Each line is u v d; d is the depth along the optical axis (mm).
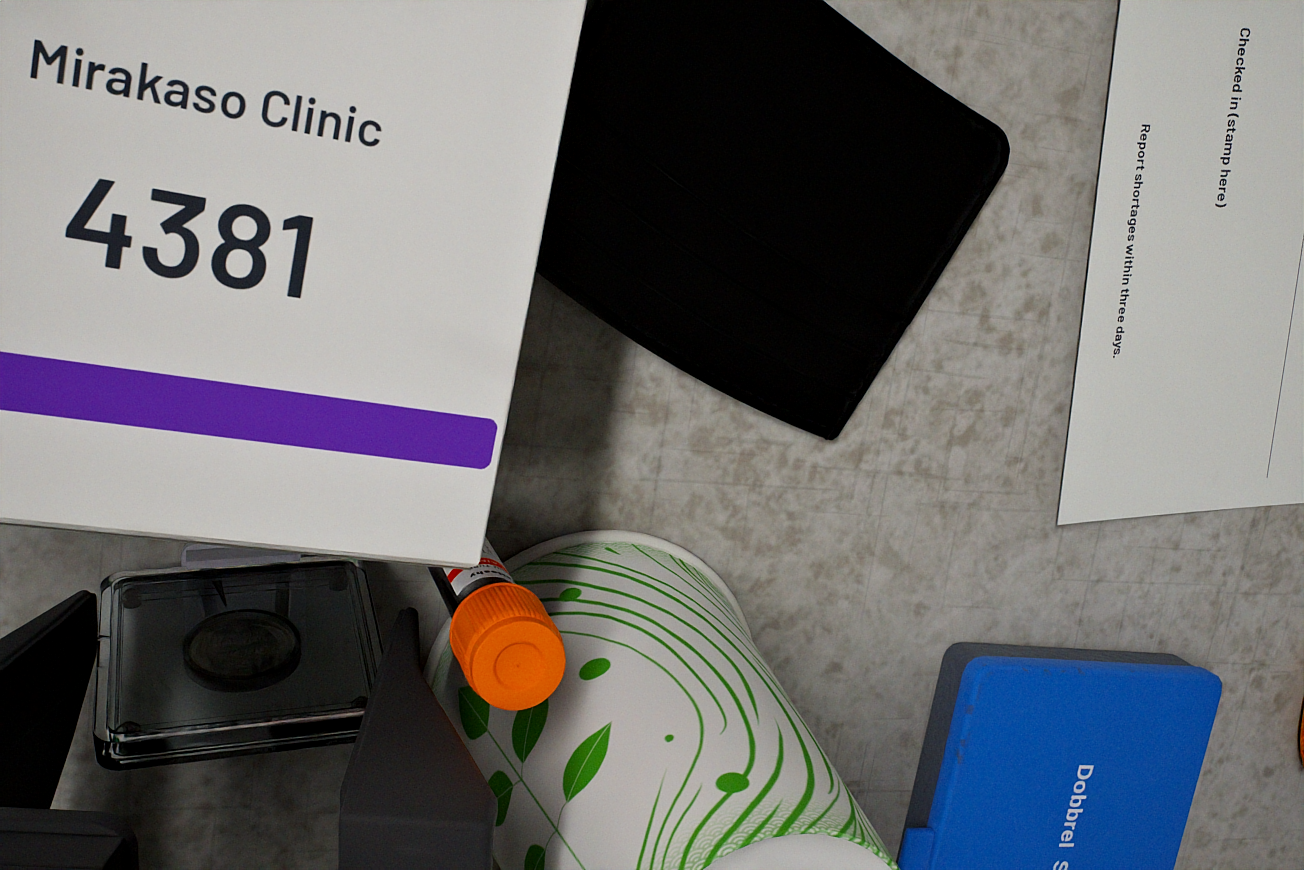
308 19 196
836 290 316
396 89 202
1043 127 328
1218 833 402
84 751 291
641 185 295
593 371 307
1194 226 346
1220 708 391
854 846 230
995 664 340
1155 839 370
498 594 239
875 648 348
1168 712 360
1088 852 363
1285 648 393
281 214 201
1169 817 369
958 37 315
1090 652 366
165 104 192
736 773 232
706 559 327
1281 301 362
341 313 207
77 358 197
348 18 197
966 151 317
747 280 308
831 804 231
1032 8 319
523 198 212
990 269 333
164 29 190
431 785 199
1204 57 334
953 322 333
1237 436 368
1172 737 363
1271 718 398
